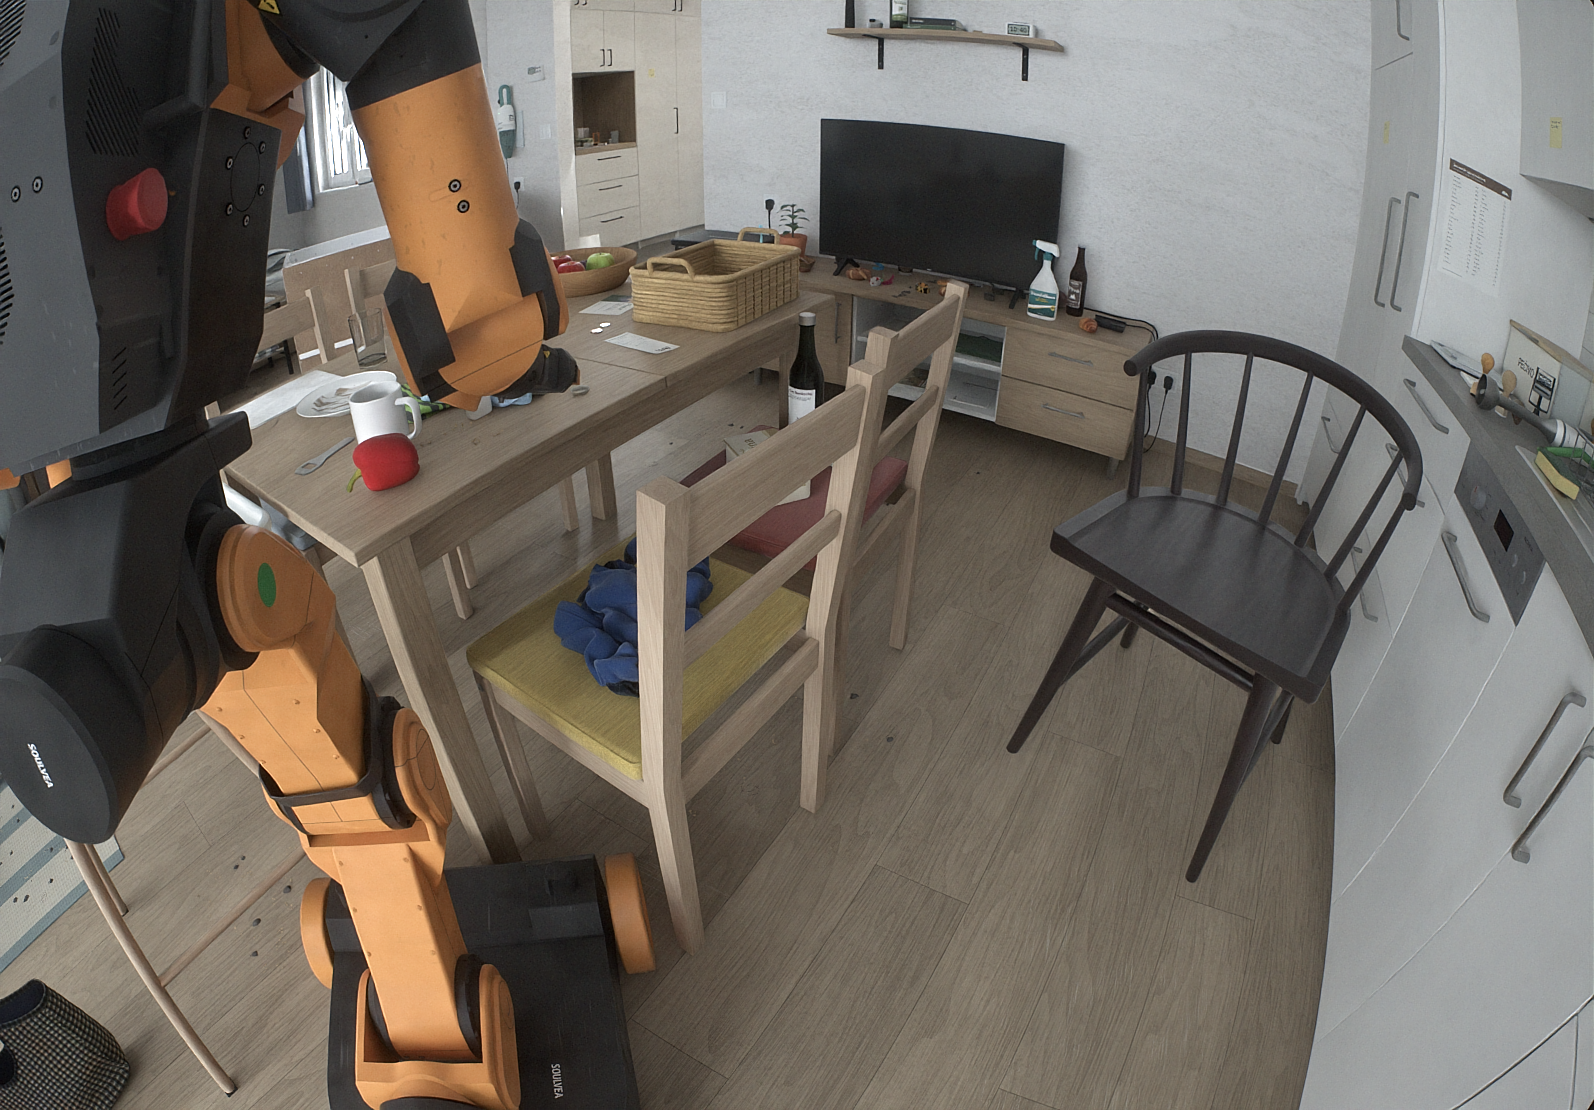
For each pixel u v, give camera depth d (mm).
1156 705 1603
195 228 291
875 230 2753
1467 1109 301
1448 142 973
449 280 425
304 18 258
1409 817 806
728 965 1130
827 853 1323
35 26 125
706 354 1293
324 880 1008
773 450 779
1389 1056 528
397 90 336
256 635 412
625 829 1365
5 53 121
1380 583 1292
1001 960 1114
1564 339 944
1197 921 1119
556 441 1036
